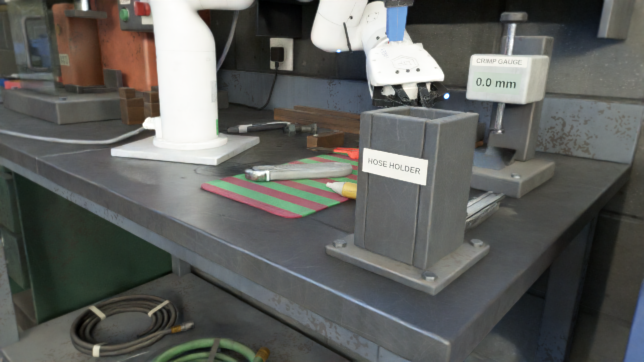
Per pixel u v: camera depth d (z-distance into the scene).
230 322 1.490
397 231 0.389
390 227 0.393
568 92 0.856
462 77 0.978
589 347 0.922
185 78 0.742
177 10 0.715
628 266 0.850
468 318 0.330
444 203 0.381
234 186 0.608
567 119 0.837
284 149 0.842
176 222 0.498
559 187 0.651
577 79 0.843
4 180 1.416
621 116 0.784
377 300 0.349
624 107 0.779
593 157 0.823
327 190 0.601
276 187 0.608
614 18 0.681
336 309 0.364
